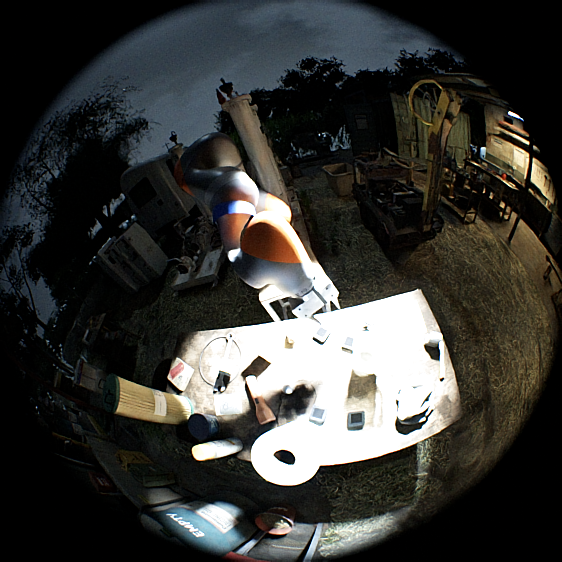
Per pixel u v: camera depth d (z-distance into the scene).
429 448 0.396
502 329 0.542
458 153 2.155
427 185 0.914
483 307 0.826
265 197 0.629
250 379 0.541
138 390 0.345
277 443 0.264
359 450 0.284
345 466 0.601
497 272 0.861
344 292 1.652
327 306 1.100
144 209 3.518
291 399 0.482
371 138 4.336
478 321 0.798
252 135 1.293
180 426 0.464
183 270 2.312
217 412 0.497
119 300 3.597
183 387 0.591
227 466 0.760
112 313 3.068
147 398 0.354
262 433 0.414
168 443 0.927
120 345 1.790
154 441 0.924
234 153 0.417
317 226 2.492
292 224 2.202
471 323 0.837
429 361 0.381
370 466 0.527
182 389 0.585
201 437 0.370
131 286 3.085
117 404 0.232
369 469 0.510
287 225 0.331
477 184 1.491
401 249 1.734
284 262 0.330
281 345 0.638
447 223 1.684
